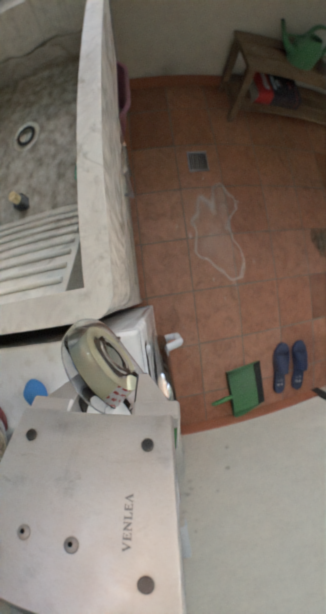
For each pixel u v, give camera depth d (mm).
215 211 1127
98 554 51
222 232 1132
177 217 1114
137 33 707
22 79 425
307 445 770
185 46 815
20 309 230
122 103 1022
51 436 89
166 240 1115
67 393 132
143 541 57
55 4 248
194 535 508
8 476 68
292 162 1150
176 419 118
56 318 234
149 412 119
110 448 88
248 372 1158
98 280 236
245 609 258
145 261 1111
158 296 1121
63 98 448
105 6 249
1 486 63
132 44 767
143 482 76
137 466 82
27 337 372
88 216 233
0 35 256
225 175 1124
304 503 510
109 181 276
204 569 392
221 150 1119
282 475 662
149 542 57
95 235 234
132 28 674
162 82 1051
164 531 60
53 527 56
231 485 686
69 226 392
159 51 835
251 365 1157
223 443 946
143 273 1113
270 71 710
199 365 1143
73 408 122
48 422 96
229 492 655
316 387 1194
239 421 1085
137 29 684
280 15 568
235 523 523
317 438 787
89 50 223
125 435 95
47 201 457
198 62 927
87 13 218
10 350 260
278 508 530
